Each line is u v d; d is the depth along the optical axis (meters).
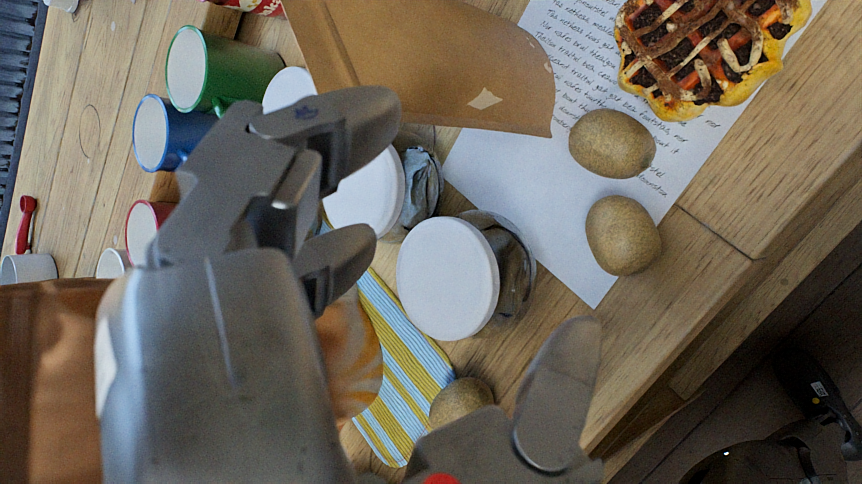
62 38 0.893
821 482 0.760
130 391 0.095
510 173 0.447
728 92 0.325
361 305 0.552
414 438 0.518
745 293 0.711
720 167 0.352
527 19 0.433
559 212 0.421
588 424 0.413
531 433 0.135
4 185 4.104
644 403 0.795
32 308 0.355
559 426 0.138
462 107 0.343
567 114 0.414
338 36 0.297
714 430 1.208
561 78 0.417
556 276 0.424
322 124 0.160
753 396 1.159
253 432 0.095
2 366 0.348
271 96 0.529
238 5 0.567
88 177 0.850
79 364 0.373
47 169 0.957
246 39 0.669
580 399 0.144
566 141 0.416
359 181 0.459
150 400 0.094
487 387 0.454
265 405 0.098
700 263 0.362
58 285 0.367
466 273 0.393
